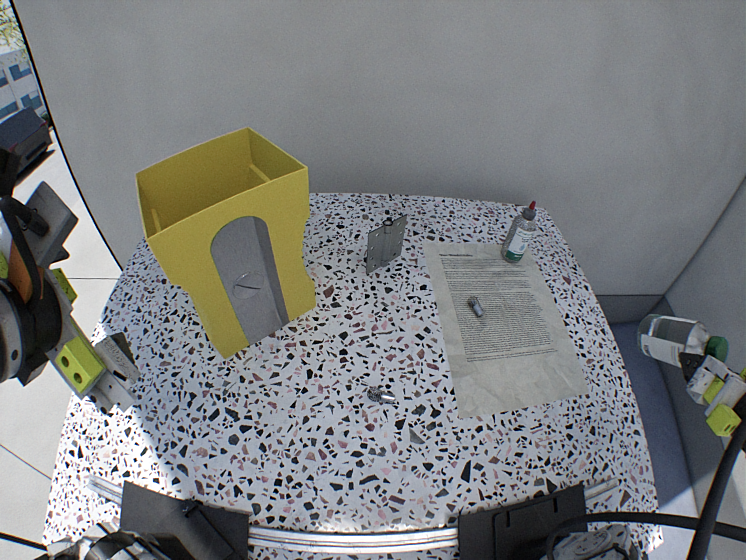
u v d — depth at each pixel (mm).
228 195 549
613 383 498
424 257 711
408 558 321
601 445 415
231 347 511
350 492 391
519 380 516
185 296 609
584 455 408
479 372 528
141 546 170
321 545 313
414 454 433
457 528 329
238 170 530
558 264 723
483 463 419
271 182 359
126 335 531
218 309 434
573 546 205
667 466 944
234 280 420
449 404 489
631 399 469
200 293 392
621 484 353
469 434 453
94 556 123
